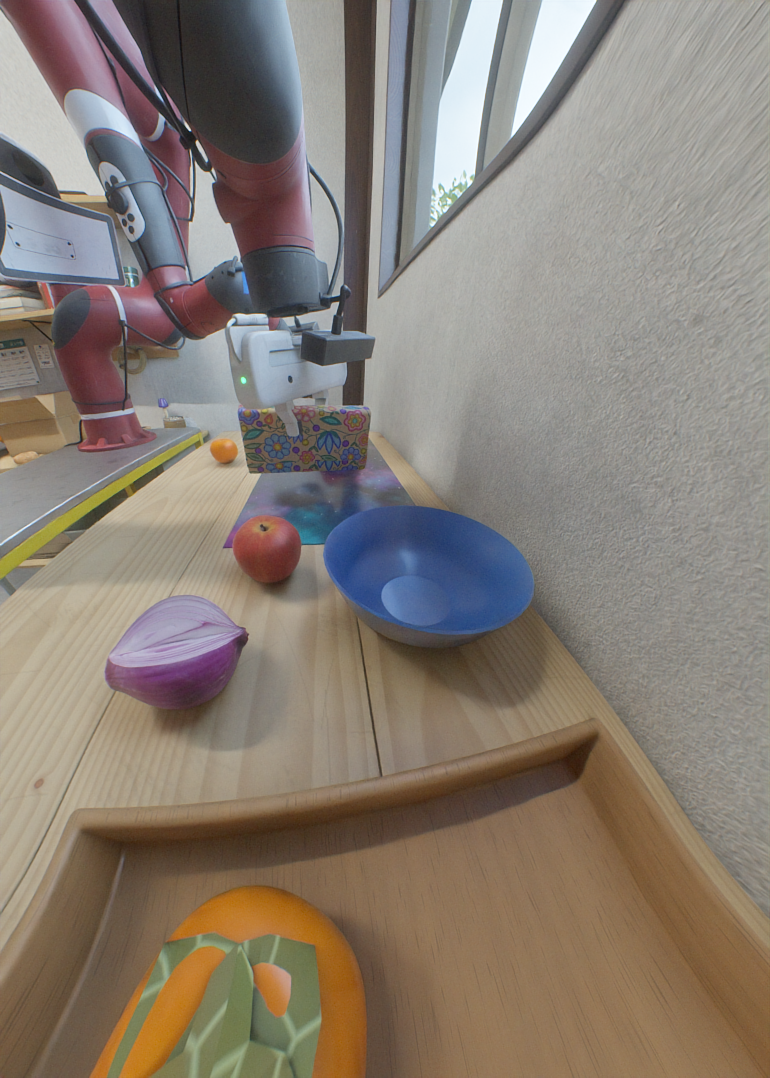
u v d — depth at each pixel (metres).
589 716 0.172
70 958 0.070
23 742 0.135
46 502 0.396
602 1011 0.070
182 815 0.093
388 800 0.112
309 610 0.245
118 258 0.530
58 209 0.414
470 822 0.121
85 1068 0.063
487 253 0.284
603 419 0.182
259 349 0.255
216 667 0.149
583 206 0.156
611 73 0.129
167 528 0.350
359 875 0.104
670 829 0.087
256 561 0.232
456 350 0.389
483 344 0.321
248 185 0.170
